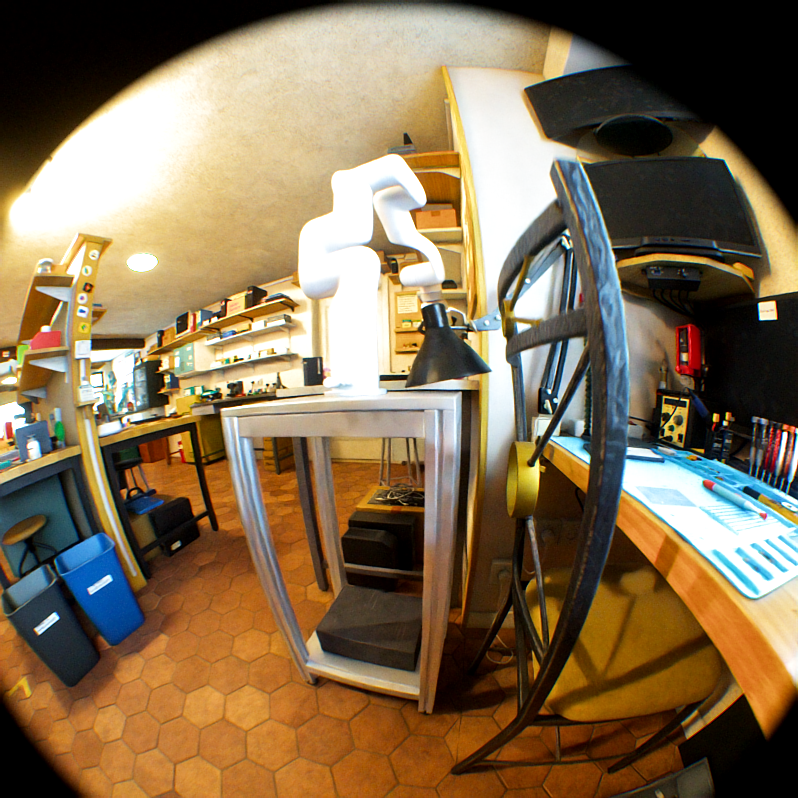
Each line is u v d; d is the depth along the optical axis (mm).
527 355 626
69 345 537
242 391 3015
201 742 364
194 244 1439
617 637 304
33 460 411
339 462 3183
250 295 2513
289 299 2629
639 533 209
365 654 619
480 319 534
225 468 3073
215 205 1062
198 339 3166
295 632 603
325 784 343
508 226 524
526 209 493
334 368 490
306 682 667
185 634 751
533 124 348
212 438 3293
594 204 83
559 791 251
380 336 2808
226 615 905
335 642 634
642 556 693
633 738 302
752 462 196
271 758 388
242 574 1189
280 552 1408
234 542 1474
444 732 506
